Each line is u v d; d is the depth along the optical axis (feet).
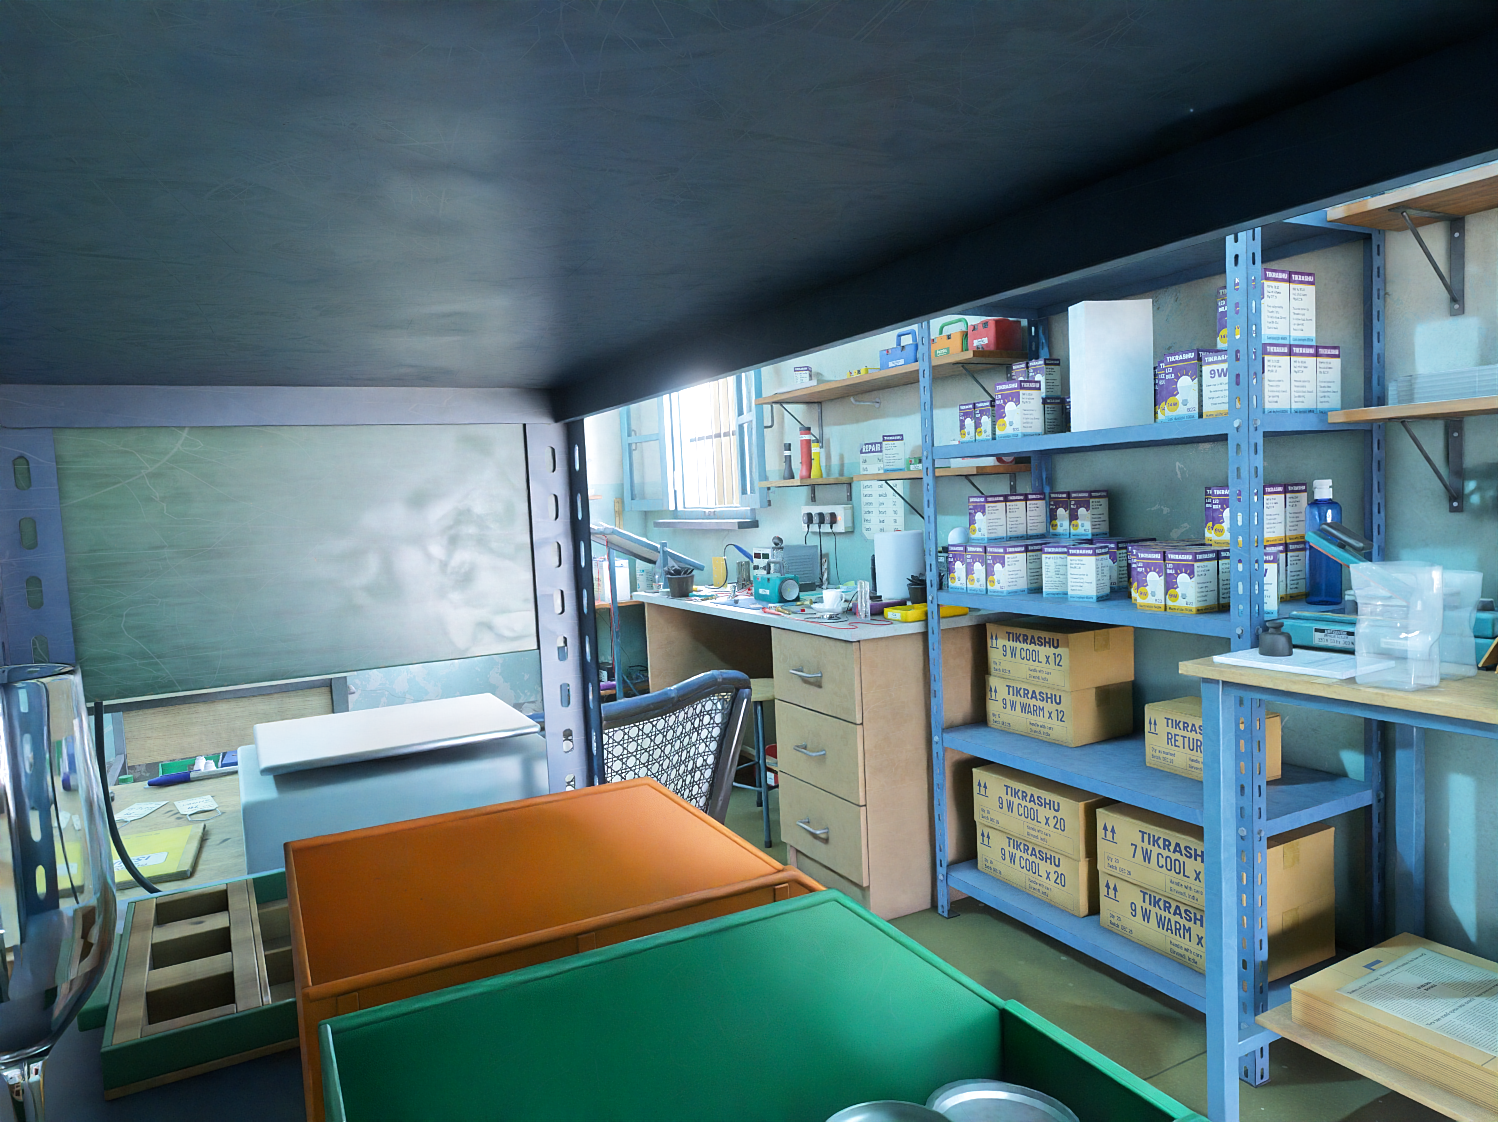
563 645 2.781
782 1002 1.097
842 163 0.961
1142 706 7.996
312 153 0.867
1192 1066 6.056
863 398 11.082
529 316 1.660
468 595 2.651
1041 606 7.062
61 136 0.802
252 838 2.556
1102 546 6.973
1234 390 5.589
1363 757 6.452
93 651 2.259
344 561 2.502
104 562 2.262
